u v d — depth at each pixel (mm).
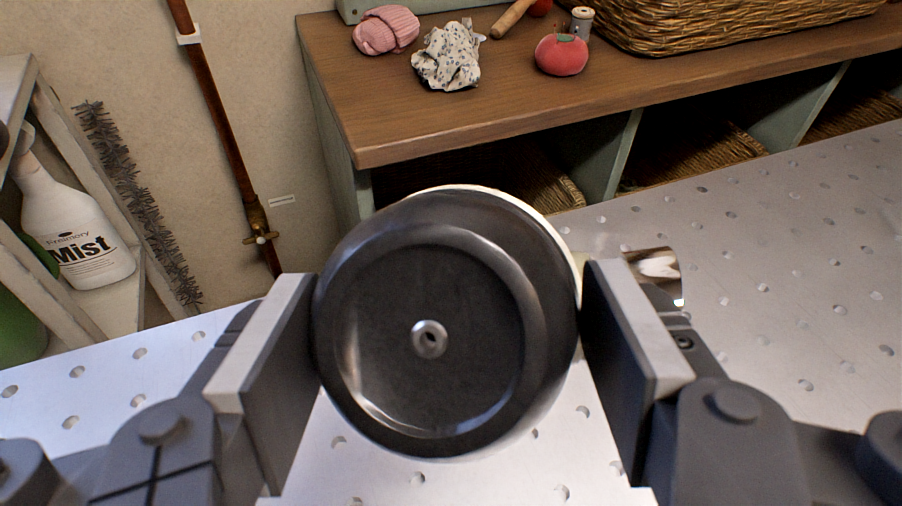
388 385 86
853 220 603
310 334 91
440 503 381
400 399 86
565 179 880
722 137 1025
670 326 84
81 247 765
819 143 711
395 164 992
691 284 531
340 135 607
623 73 656
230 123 851
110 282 829
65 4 661
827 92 846
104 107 763
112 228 800
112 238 793
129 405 431
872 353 478
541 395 83
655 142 1205
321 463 399
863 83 1127
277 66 815
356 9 727
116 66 731
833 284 535
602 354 90
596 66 669
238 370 74
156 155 843
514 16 715
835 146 706
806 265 553
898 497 53
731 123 1007
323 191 1022
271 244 1018
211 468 58
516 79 642
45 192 702
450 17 769
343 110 586
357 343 86
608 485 392
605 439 416
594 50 700
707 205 618
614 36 696
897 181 655
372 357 86
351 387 86
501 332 83
